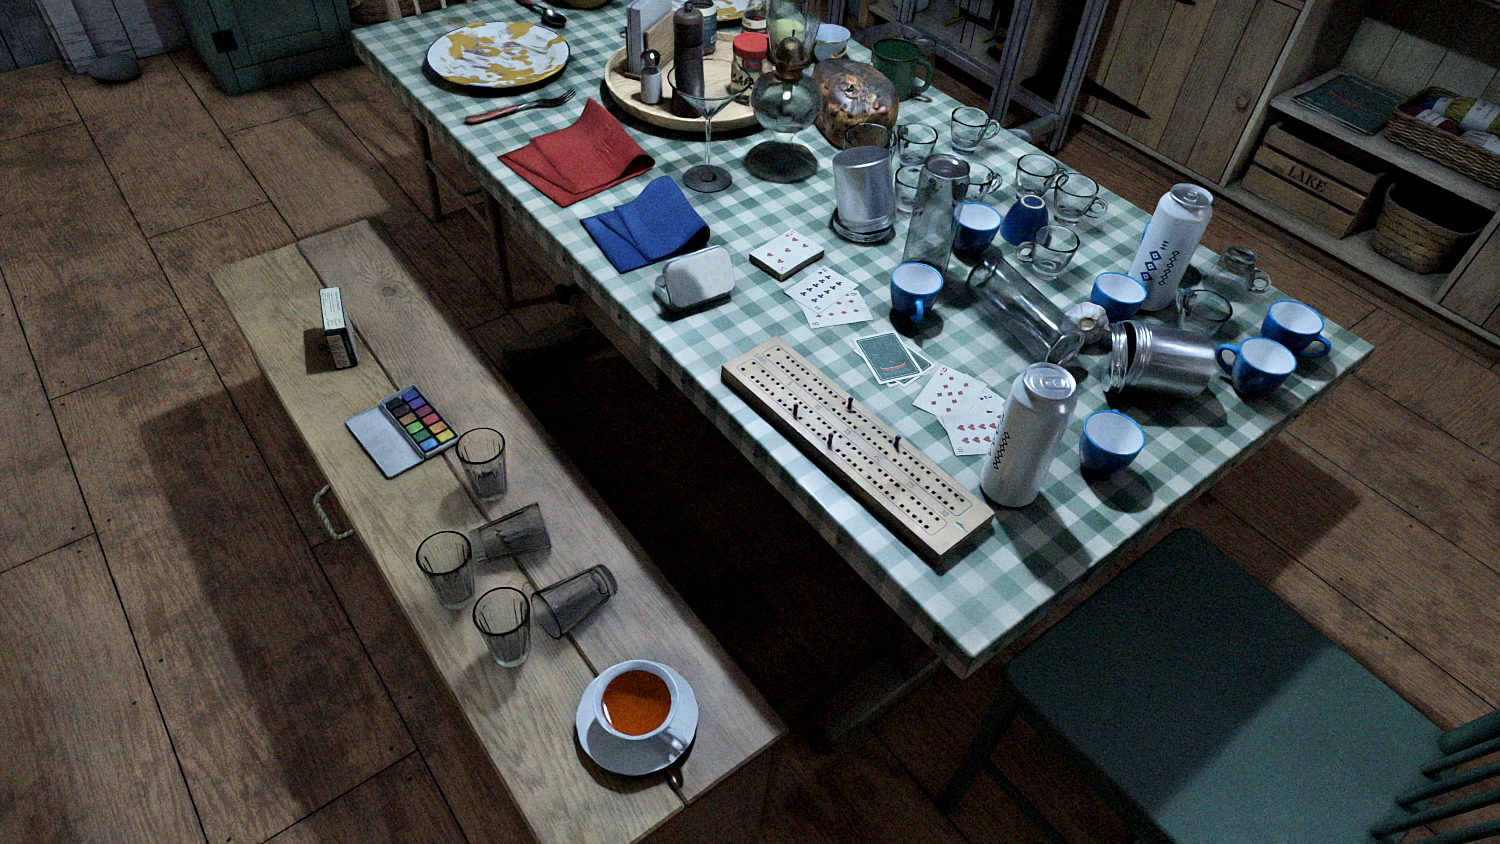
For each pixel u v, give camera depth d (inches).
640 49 61.89
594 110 59.87
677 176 57.79
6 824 57.76
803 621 70.45
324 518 53.77
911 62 63.60
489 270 97.10
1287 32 96.79
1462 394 91.60
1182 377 44.24
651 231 53.18
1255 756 46.06
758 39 60.35
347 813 59.24
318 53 121.57
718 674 47.82
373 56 66.60
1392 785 45.40
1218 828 43.55
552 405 84.39
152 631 67.17
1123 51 112.28
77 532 72.59
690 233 52.12
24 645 65.93
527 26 68.75
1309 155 102.05
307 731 62.74
